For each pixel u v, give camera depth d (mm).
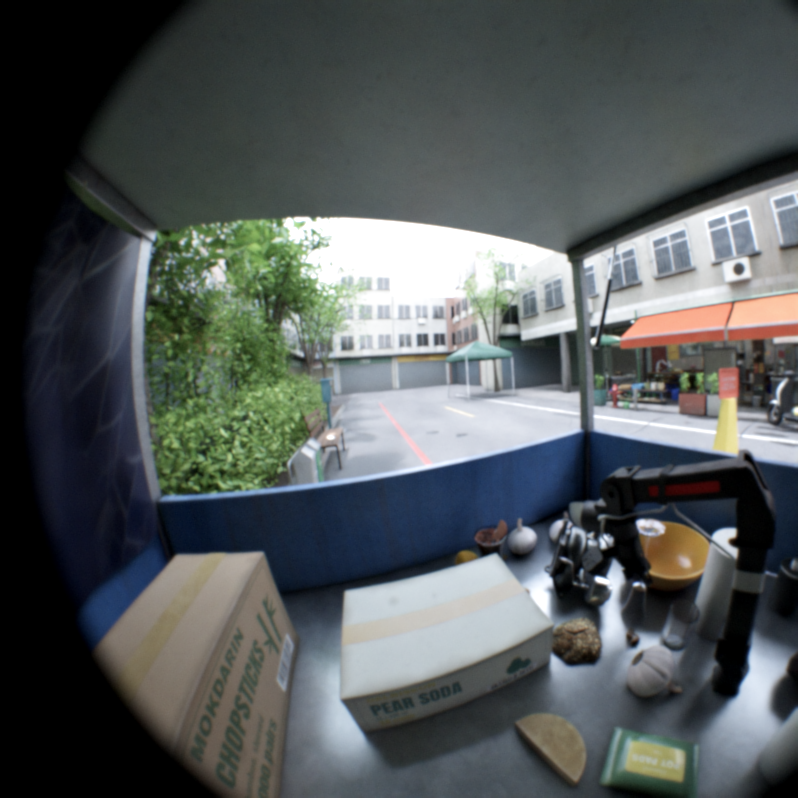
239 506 491
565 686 338
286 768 131
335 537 622
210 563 303
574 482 1070
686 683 270
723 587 337
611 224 818
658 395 9705
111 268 216
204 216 425
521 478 931
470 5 178
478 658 330
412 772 185
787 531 400
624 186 596
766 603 348
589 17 185
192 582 242
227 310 3549
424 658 327
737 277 5546
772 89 183
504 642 362
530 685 351
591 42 225
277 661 281
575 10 178
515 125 415
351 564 639
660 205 659
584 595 576
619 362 14413
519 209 746
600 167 531
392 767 187
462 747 235
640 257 8787
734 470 277
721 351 6521
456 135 434
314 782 128
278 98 242
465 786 170
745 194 445
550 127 417
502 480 891
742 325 4765
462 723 278
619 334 14030
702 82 238
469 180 592
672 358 11434
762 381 5423
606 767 169
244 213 490
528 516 952
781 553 402
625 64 251
